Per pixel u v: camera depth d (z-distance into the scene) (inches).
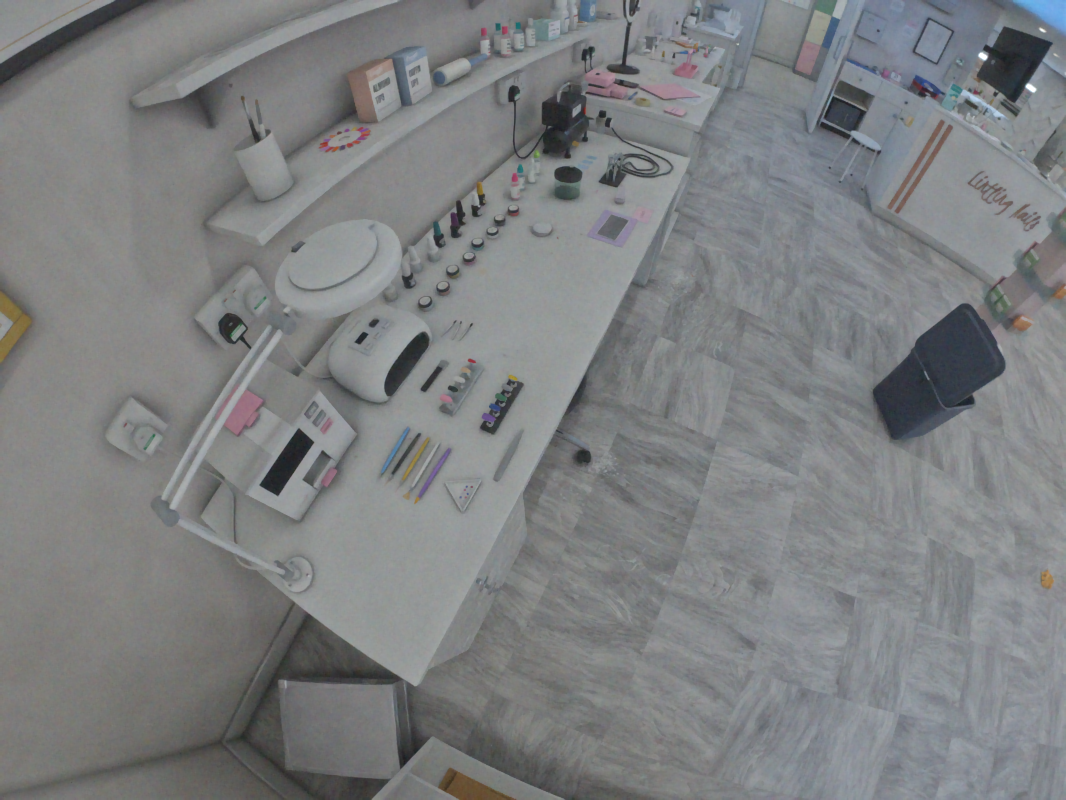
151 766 24.20
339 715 39.74
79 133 10.65
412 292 40.09
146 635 24.72
